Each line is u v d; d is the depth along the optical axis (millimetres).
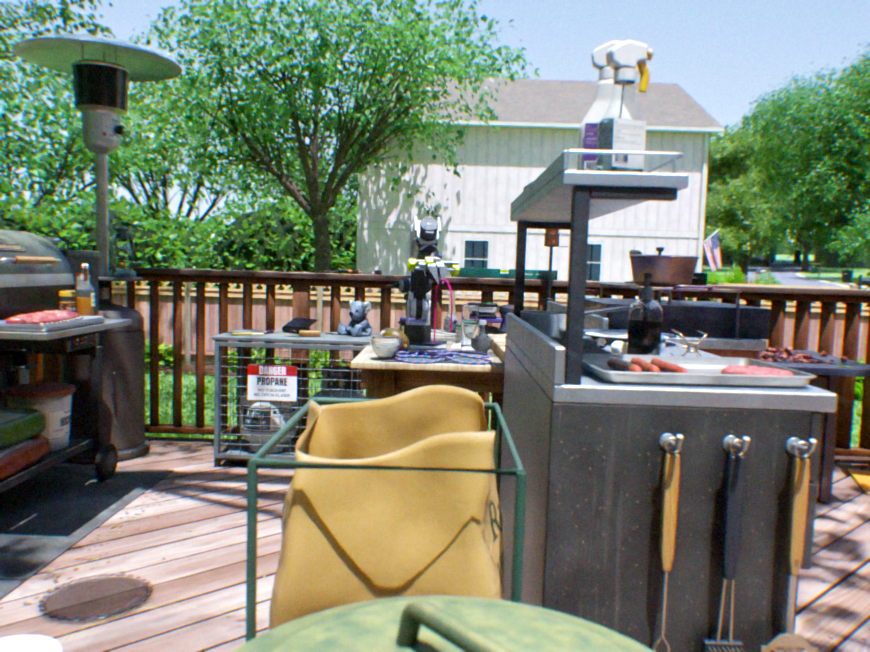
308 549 972
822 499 3442
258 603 2279
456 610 769
